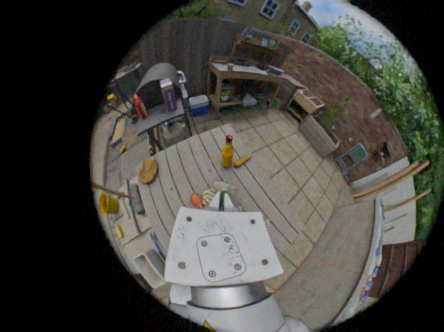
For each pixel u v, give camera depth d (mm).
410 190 818
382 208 792
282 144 1817
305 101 1910
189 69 780
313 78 1853
